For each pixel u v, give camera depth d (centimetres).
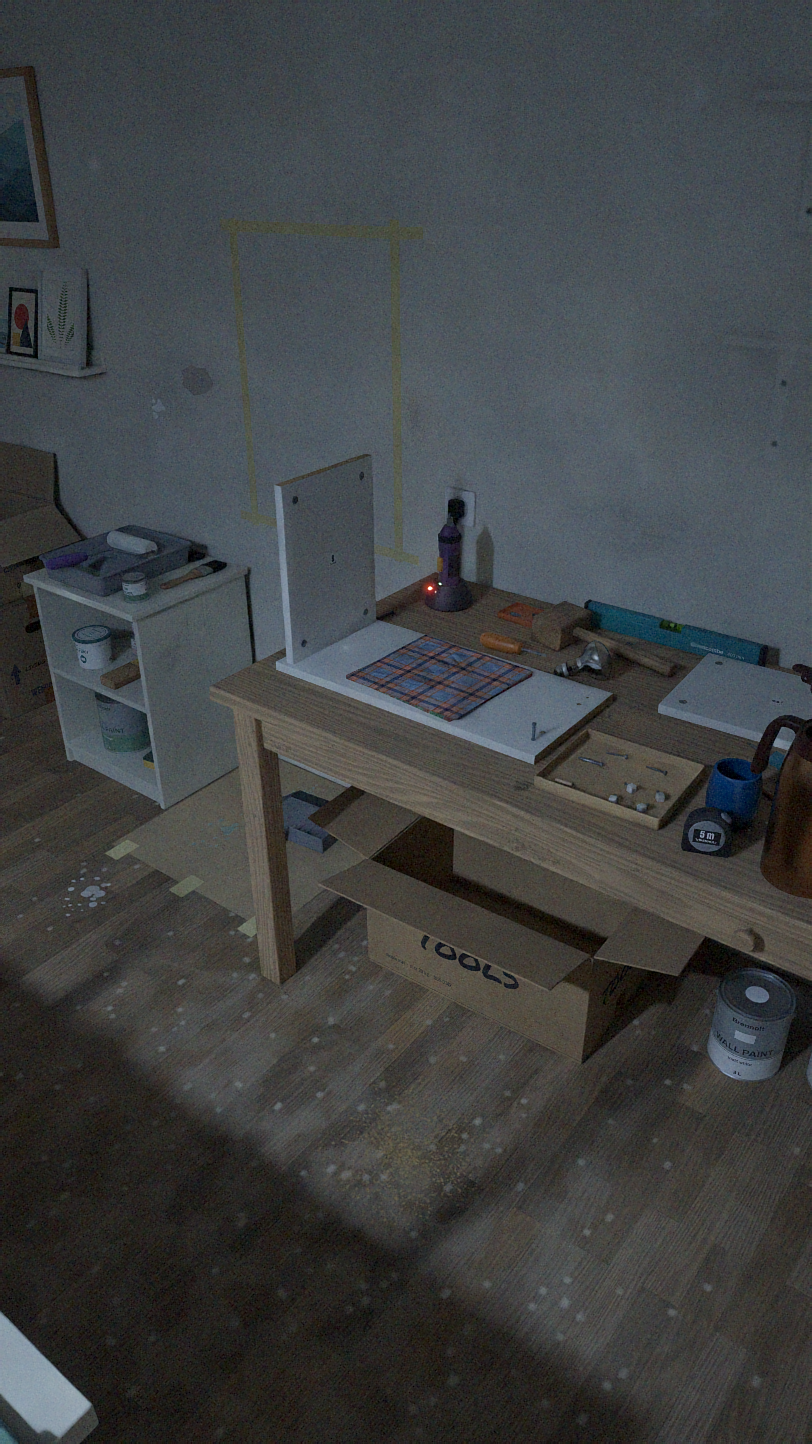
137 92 250.9
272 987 236.0
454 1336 165.8
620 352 203.1
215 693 200.5
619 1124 202.2
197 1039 222.3
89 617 311.0
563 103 189.6
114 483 320.2
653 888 157.6
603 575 226.3
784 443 190.7
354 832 235.0
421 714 186.9
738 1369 160.2
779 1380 158.5
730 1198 187.3
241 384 269.6
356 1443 151.4
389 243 225.1
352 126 218.6
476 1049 219.5
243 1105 207.0
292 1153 197.0
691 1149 196.8
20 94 273.5
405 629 218.8
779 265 178.5
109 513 328.0
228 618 295.9
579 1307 169.8
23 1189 189.8
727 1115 203.6
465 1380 159.6
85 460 324.6
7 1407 86.1
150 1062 216.7
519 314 213.1
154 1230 182.6
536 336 212.8
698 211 183.0
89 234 282.0
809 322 179.3
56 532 330.9
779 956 148.2
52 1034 223.5
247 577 299.4
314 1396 157.5
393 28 203.7
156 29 239.5
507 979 217.8
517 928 207.3
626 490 214.6
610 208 192.5
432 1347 164.2
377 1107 206.4
